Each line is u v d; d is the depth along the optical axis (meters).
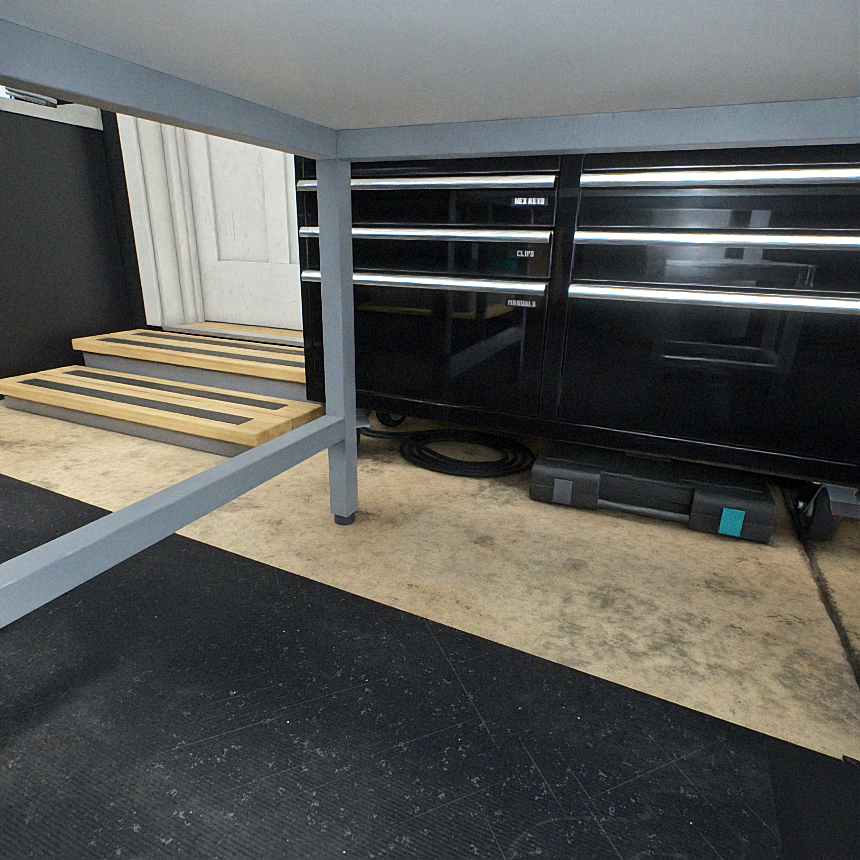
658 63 0.486
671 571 0.924
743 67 0.491
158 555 0.925
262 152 1.856
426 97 0.621
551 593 0.858
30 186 1.747
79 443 1.417
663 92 0.577
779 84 0.538
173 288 2.066
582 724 0.620
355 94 0.616
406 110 0.686
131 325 2.152
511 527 1.054
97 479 1.213
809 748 0.602
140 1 0.384
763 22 0.393
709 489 1.044
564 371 1.039
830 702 0.664
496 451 1.436
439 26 0.415
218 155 1.946
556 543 1.001
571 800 0.535
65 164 1.834
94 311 2.003
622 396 1.009
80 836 0.492
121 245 2.049
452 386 1.144
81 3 0.390
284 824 0.506
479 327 1.082
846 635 0.783
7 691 0.644
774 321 0.878
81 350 1.847
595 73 0.519
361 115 0.720
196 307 2.138
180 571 0.883
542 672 0.694
